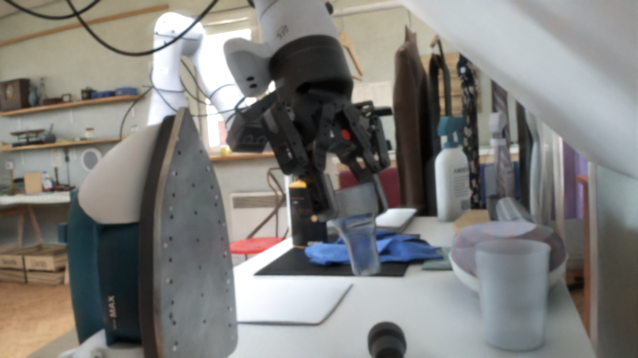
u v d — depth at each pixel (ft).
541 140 4.247
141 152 1.370
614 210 3.231
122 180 1.351
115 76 14.987
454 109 11.944
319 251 2.952
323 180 1.407
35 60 15.973
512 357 1.570
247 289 2.474
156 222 1.259
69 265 1.501
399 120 4.640
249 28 13.524
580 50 1.346
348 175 10.467
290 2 1.578
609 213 3.386
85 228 1.486
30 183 13.555
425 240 3.177
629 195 2.831
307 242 3.321
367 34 12.486
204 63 4.005
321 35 1.543
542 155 4.266
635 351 2.710
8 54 16.366
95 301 1.524
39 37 15.847
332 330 1.910
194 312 1.378
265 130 1.437
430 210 5.664
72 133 15.697
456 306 2.078
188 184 1.374
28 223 16.662
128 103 14.919
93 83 15.271
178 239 1.321
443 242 3.299
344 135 1.538
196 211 1.406
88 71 15.296
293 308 2.134
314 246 3.037
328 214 1.389
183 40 3.864
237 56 1.527
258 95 1.776
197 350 1.384
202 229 1.431
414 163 4.642
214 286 1.480
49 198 12.887
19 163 16.567
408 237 3.189
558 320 1.836
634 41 0.956
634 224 2.738
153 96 3.989
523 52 2.054
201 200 1.432
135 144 1.379
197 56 4.061
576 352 1.554
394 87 4.618
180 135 1.348
